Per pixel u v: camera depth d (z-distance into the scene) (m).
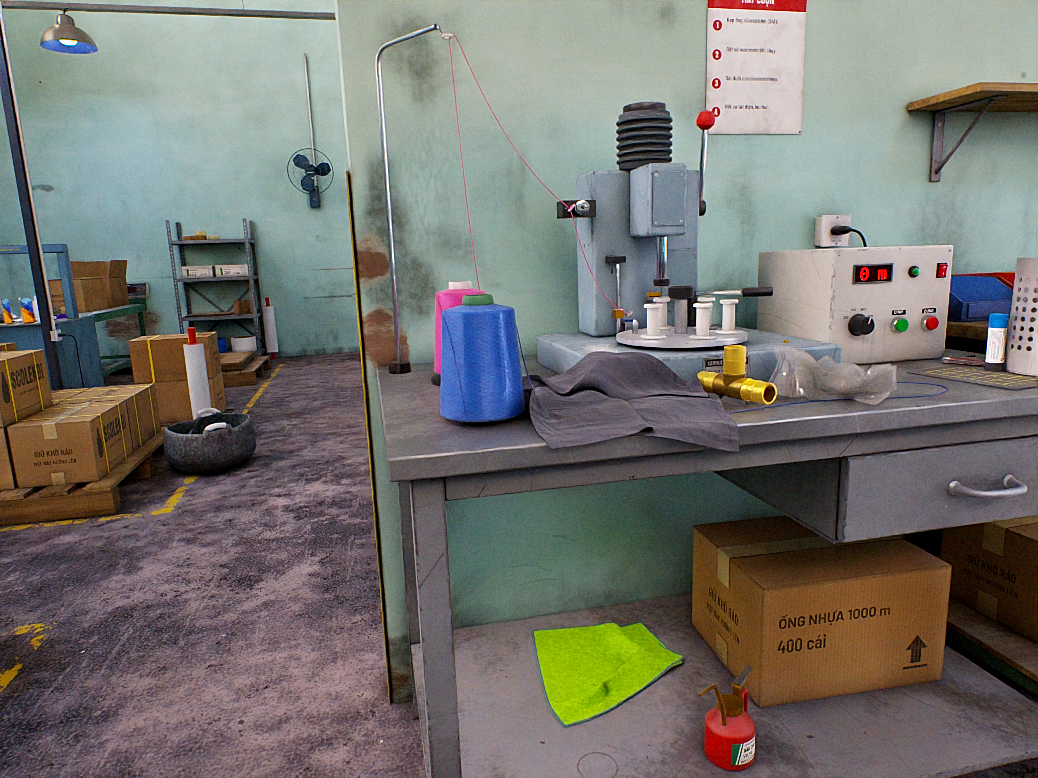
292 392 5.506
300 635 1.897
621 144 1.258
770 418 0.880
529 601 1.621
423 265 1.426
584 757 1.144
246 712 1.578
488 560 1.579
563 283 1.500
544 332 1.510
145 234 7.144
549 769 1.120
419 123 1.374
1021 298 1.079
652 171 1.184
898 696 1.268
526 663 1.414
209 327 7.446
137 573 2.323
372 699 1.608
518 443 0.807
